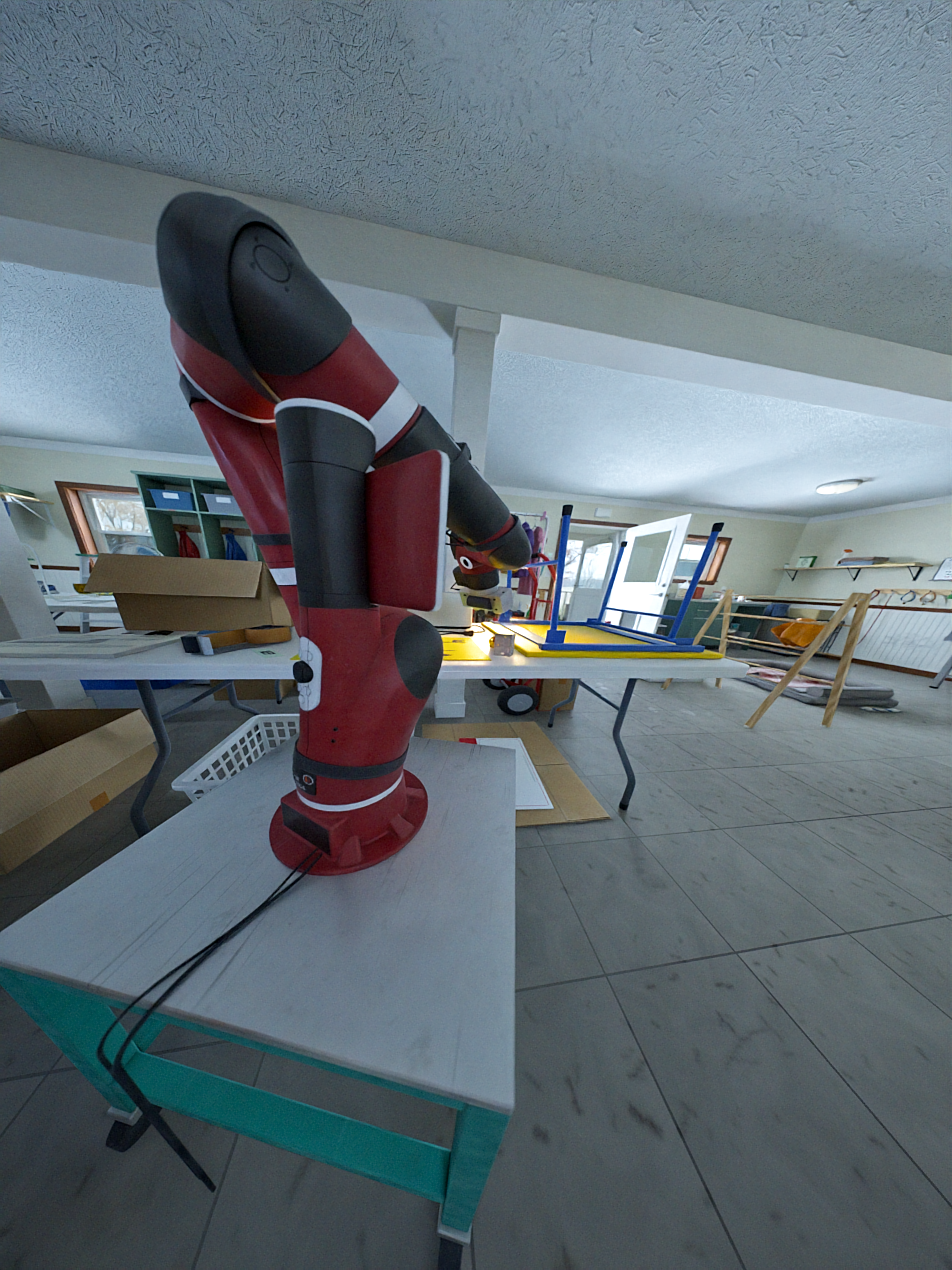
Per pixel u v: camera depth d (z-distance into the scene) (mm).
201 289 201
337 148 791
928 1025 544
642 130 735
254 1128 326
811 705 2164
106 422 2361
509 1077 204
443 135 759
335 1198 367
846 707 2157
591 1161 399
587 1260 340
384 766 346
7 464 2821
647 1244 350
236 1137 404
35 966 248
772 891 778
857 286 1074
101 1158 385
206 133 775
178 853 353
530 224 937
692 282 1087
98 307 1313
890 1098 461
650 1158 403
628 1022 529
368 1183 377
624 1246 348
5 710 1029
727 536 4124
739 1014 546
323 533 264
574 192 856
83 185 847
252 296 205
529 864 821
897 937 685
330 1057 210
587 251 1004
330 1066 220
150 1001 232
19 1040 477
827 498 3314
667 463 2616
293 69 671
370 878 335
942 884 820
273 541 395
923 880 830
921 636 3238
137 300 1269
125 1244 337
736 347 1219
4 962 251
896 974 616
